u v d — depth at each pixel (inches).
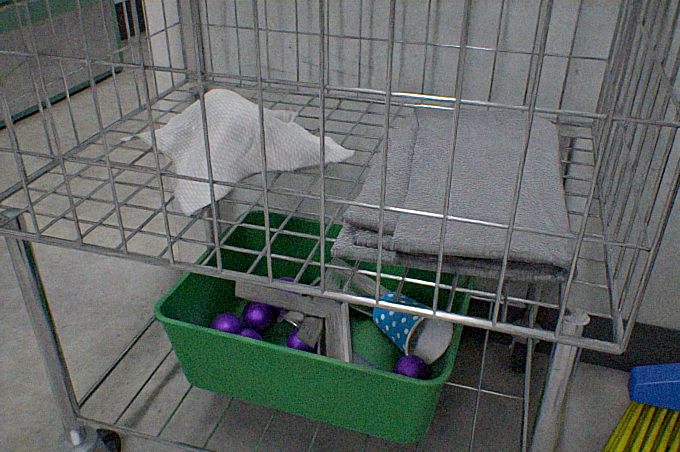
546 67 32.89
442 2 32.98
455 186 23.54
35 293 25.59
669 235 35.16
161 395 38.23
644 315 38.07
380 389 26.27
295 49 36.93
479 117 30.22
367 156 38.86
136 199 59.09
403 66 35.34
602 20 30.97
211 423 36.43
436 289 18.45
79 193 60.00
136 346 41.92
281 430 36.04
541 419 21.05
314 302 32.46
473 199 22.75
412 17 33.86
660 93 31.73
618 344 17.79
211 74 17.25
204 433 35.81
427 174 24.27
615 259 36.90
